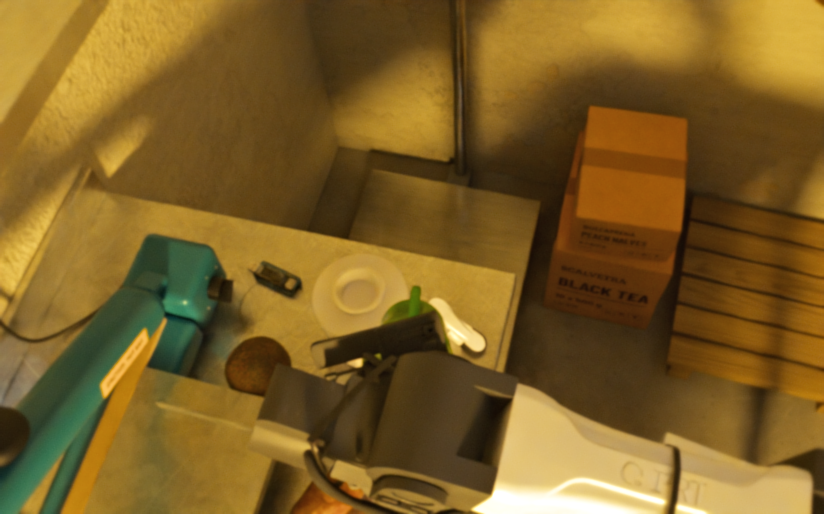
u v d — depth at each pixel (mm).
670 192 1554
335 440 448
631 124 1643
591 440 415
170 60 1221
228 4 1370
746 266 1815
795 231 1850
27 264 980
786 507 413
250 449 475
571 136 1884
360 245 1023
